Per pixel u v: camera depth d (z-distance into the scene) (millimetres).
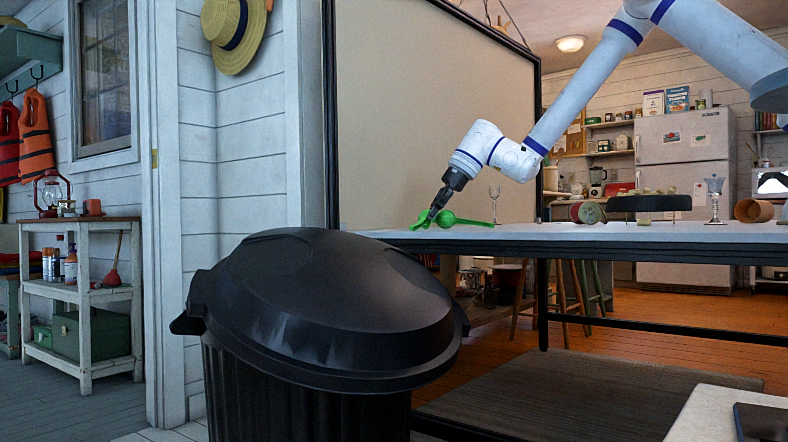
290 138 1694
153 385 1843
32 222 2544
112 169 2607
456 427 1268
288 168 1704
